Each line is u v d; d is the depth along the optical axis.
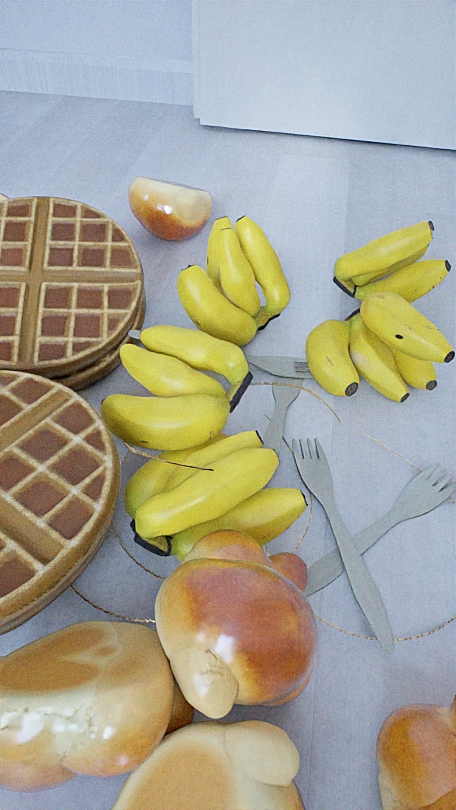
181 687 0.246
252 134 0.843
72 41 0.899
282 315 0.536
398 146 0.821
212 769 0.230
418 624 0.332
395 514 0.381
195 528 0.341
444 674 0.312
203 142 0.819
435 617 0.335
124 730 0.225
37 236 0.479
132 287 0.462
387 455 0.420
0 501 0.298
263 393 0.463
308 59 0.756
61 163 0.762
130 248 0.478
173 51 0.884
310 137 0.838
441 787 0.240
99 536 0.293
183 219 0.585
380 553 0.363
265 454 0.320
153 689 0.235
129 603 0.338
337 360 0.439
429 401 0.460
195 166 0.762
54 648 0.270
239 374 0.391
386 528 0.373
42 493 0.302
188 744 0.239
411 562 0.359
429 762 0.246
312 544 0.367
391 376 0.445
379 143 0.827
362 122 0.797
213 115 0.833
